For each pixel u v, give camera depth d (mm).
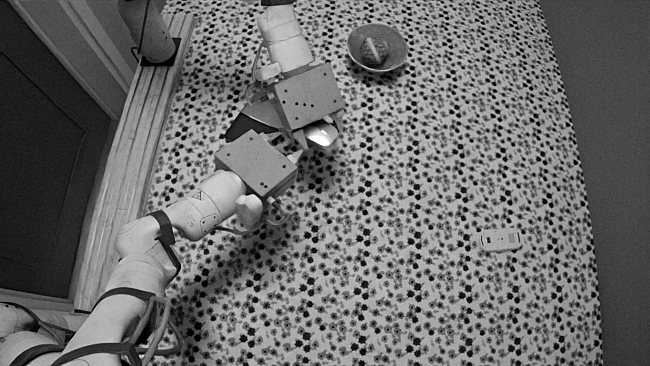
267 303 825
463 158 960
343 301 829
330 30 1107
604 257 830
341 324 811
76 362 249
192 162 945
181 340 399
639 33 714
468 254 870
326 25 1114
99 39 1330
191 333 796
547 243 880
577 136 983
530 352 786
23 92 1187
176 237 874
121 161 899
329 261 861
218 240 874
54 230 1416
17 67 1135
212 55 1068
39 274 1316
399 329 808
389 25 1119
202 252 863
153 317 376
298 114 675
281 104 659
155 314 382
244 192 617
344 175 938
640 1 700
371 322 813
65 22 1175
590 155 920
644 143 713
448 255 869
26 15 1108
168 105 986
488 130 992
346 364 780
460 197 921
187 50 1075
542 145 980
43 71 1282
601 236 851
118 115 1811
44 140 1331
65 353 269
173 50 1008
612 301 777
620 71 792
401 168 947
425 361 783
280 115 699
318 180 932
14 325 474
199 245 869
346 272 853
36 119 1273
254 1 636
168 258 524
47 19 1153
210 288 834
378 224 894
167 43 968
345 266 857
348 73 1049
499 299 832
